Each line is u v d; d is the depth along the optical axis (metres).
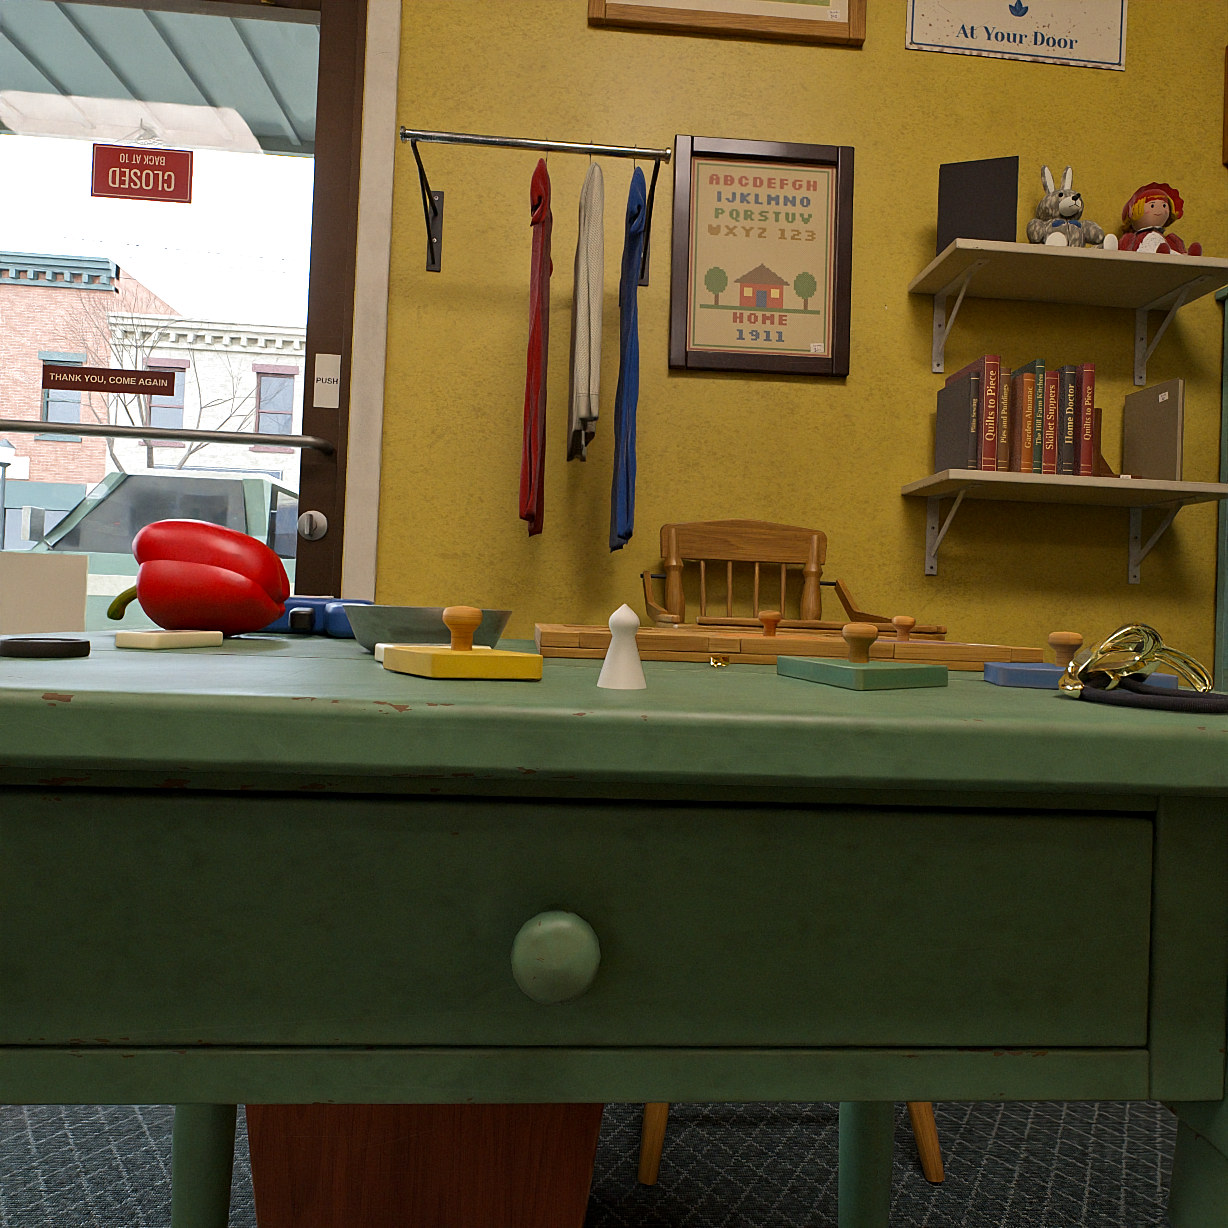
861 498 1.581
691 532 1.471
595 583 1.541
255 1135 0.684
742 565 1.562
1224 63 1.647
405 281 1.523
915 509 1.588
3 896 0.241
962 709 0.245
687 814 0.257
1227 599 1.596
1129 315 1.625
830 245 1.574
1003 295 1.582
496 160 1.539
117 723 0.206
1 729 0.204
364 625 0.387
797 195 1.571
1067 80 1.622
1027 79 1.616
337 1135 0.689
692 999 0.256
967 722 0.224
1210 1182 0.280
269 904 0.247
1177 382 1.475
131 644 0.367
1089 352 1.618
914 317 1.593
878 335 1.587
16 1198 0.966
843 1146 0.620
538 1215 0.700
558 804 0.256
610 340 1.550
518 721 0.213
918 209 1.597
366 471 1.500
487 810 0.252
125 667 0.274
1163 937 0.268
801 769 0.219
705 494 1.559
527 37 1.546
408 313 1.523
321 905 0.248
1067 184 1.546
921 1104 1.070
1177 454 1.476
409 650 0.284
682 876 0.256
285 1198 0.685
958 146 1.604
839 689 0.299
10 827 0.242
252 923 0.246
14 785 0.252
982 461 1.419
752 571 1.563
